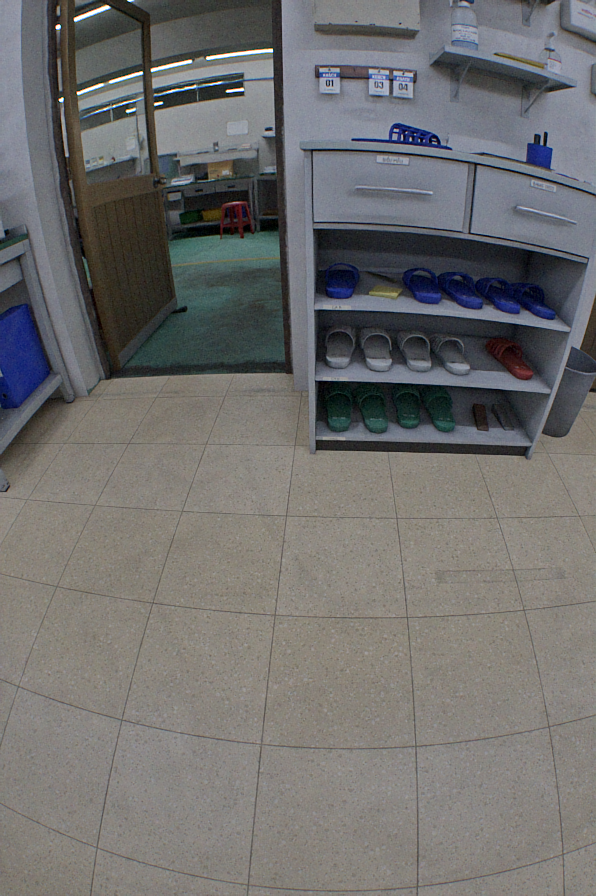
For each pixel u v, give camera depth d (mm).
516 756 580
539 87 651
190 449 1306
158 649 790
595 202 663
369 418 1265
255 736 655
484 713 663
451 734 639
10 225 1058
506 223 752
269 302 2371
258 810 539
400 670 756
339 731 663
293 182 1035
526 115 782
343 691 728
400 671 754
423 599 884
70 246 1266
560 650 744
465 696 698
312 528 1054
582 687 665
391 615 857
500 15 547
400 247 1144
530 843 431
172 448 1312
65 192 1110
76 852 415
